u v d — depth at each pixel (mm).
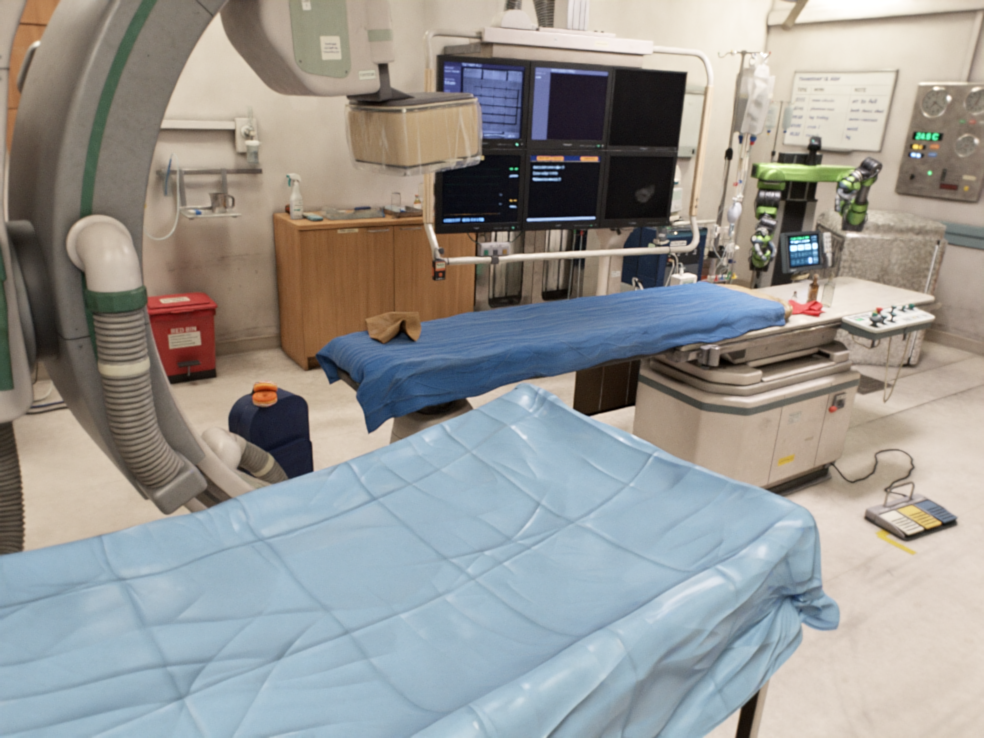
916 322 3130
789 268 3761
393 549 1226
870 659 2303
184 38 1436
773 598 1162
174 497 1562
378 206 4955
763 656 1146
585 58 3357
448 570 1177
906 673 2251
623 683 890
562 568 1165
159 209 4238
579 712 854
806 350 3229
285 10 1643
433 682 940
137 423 1464
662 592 1004
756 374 2944
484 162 3294
